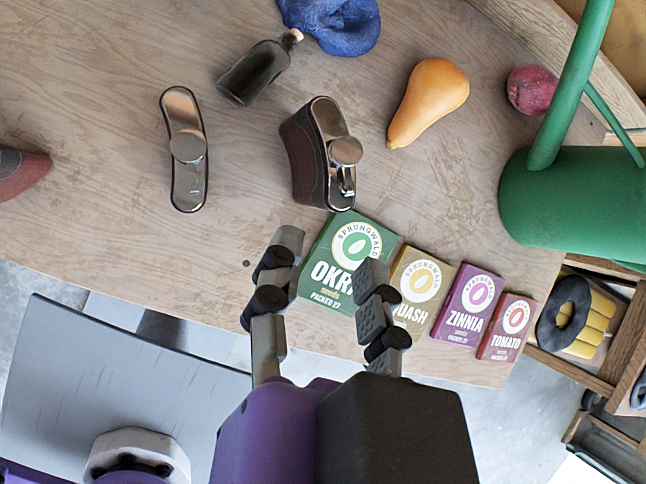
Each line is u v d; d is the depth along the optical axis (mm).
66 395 397
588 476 2703
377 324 147
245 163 353
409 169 409
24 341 367
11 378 368
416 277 429
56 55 270
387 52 370
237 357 1309
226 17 312
